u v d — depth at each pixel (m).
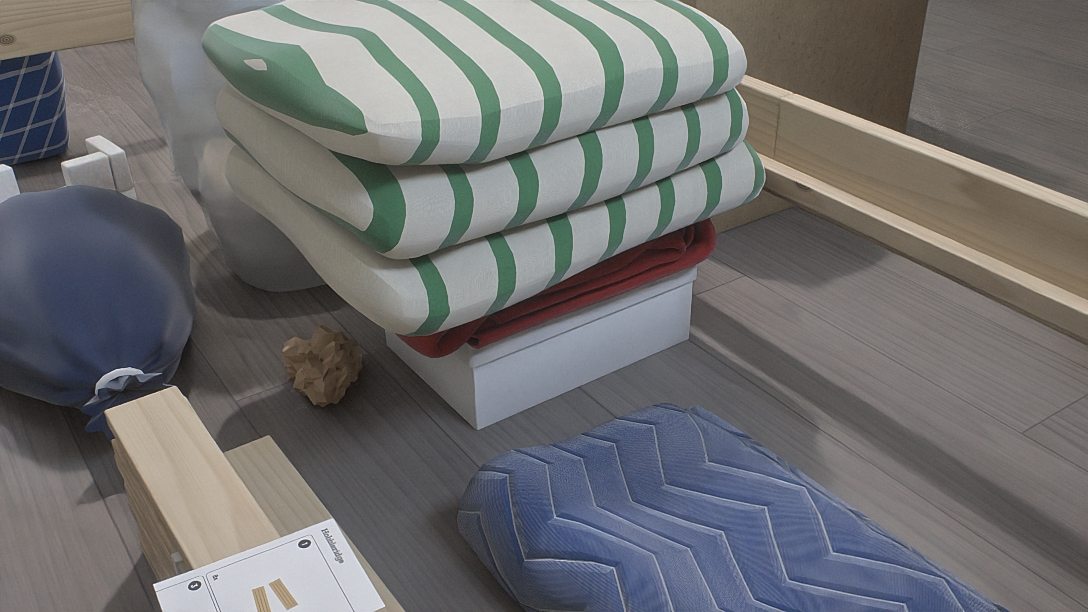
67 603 0.993
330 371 1.243
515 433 1.203
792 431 1.197
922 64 2.295
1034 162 1.832
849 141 1.103
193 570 0.776
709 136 1.077
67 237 1.249
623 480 1.027
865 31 1.608
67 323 1.166
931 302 1.434
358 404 1.257
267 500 1.032
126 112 2.130
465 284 0.944
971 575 1.002
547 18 1.045
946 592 0.913
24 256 1.229
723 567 0.931
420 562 1.030
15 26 1.713
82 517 1.095
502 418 1.225
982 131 1.958
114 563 1.037
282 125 1.014
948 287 1.468
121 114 2.121
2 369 1.213
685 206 1.086
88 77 2.325
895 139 1.057
